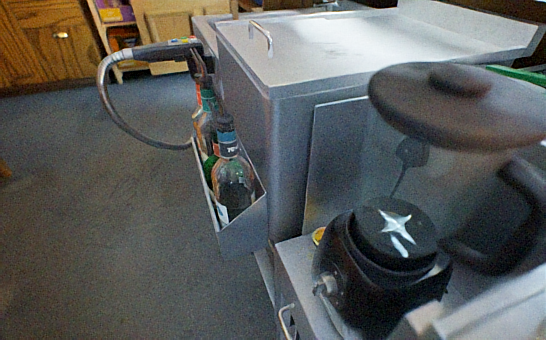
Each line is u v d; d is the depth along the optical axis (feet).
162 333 3.085
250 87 1.456
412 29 2.099
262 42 1.736
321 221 1.844
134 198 4.622
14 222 4.218
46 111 6.768
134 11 6.731
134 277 3.576
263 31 1.516
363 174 0.959
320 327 1.437
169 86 7.925
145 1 6.703
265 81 1.288
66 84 7.605
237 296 3.406
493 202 1.279
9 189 4.746
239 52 1.589
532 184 0.654
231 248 1.875
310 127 1.423
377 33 2.005
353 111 1.345
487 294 0.605
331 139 1.407
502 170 0.702
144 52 2.128
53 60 6.997
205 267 3.693
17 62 6.783
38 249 3.869
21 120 6.440
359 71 1.333
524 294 0.606
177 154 5.538
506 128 0.639
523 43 1.673
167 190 4.772
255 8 3.932
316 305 1.521
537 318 0.567
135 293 3.419
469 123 0.653
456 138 0.643
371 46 1.701
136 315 3.225
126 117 6.598
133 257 3.793
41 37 6.643
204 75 1.772
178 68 7.926
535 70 1.602
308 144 1.491
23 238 4.003
